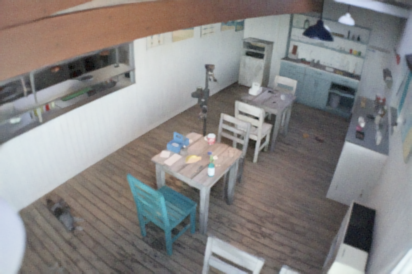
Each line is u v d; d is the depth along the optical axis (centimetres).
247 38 635.6
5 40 83.3
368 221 211.4
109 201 322.2
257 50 617.3
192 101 563.0
